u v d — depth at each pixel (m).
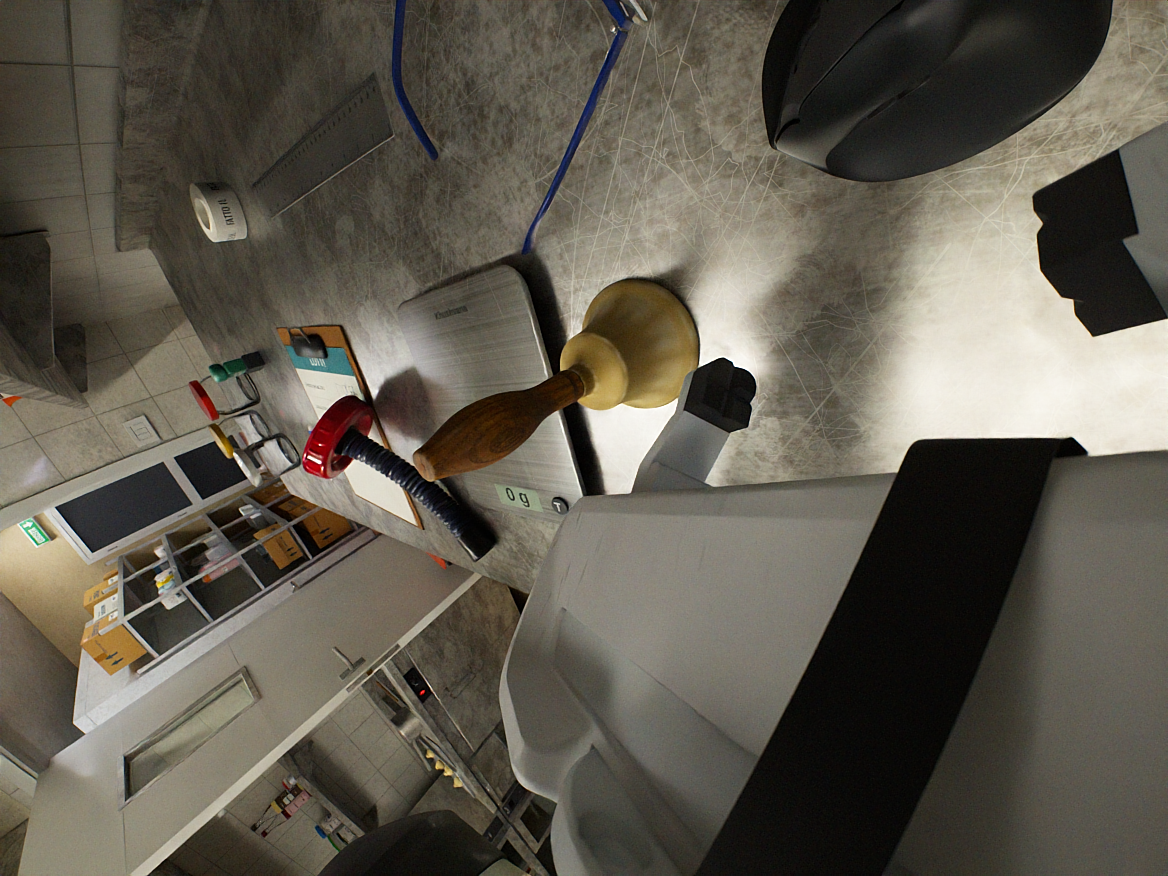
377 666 1.484
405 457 0.529
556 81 0.198
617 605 0.092
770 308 0.193
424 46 0.229
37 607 3.366
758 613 0.055
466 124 0.240
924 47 0.089
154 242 0.813
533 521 0.416
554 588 0.134
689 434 0.121
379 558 2.217
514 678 0.116
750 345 0.207
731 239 0.189
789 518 0.056
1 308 0.616
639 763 0.068
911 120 0.122
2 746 1.237
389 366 0.439
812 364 0.194
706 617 0.064
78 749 1.390
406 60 0.241
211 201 0.449
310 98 0.310
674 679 0.065
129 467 1.531
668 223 0.202
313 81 0.298
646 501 0.100
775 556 0.056
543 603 0.133
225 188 0.462
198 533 4.401
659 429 0.268
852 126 0.119
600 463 0.316
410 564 2.065
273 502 4.165
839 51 0.103
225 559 3.103
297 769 1.928
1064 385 0.141
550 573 0.140
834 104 0.115
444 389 0.364
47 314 0.665
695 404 0.114
